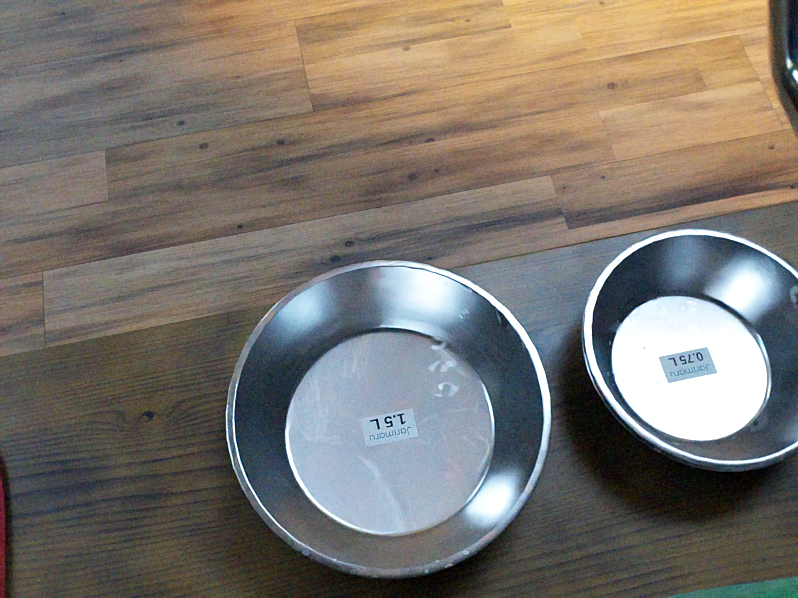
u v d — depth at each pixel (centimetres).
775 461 51.2
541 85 123.2
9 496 57.1
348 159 118.3
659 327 60.5
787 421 54.6
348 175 117.1
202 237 113.3
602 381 53.5
